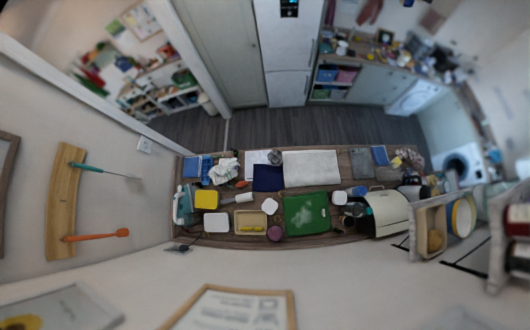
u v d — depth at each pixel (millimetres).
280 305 240
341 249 560
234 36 857
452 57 775
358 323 154
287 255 571
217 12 627
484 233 196
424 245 255
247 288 320
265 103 1926
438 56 875
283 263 489
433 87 1048
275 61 1149
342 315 186
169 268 369
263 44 954
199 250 600
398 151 776
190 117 2071
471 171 878
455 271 153
